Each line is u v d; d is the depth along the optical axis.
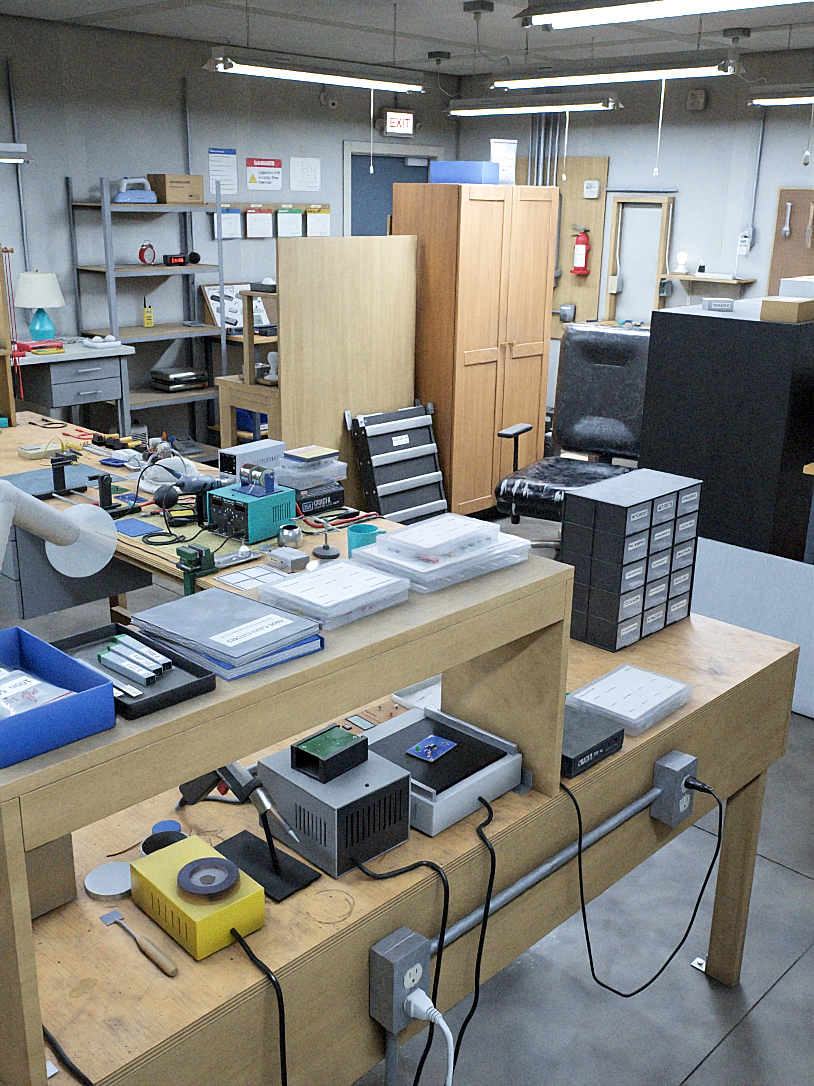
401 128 7.984
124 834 1.567
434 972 1.553
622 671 2.064
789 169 6.737
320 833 1.470
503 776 1.669
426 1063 2.286
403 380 5.597
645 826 1.942
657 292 7.453
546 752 1.669
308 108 7.392
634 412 5.226
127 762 1.068
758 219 6.941
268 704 1.190
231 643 1.218
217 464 7.209
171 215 6.816
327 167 7.626
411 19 5.693
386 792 1.497
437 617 1.376
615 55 6.991
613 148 7.557
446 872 1.516
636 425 5.228
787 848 3.068
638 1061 2.304
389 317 5.421
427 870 1.497
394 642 1.321
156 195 6.515
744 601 3.972
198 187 6.560
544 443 6.249
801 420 3.876
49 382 5.796
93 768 1.041
